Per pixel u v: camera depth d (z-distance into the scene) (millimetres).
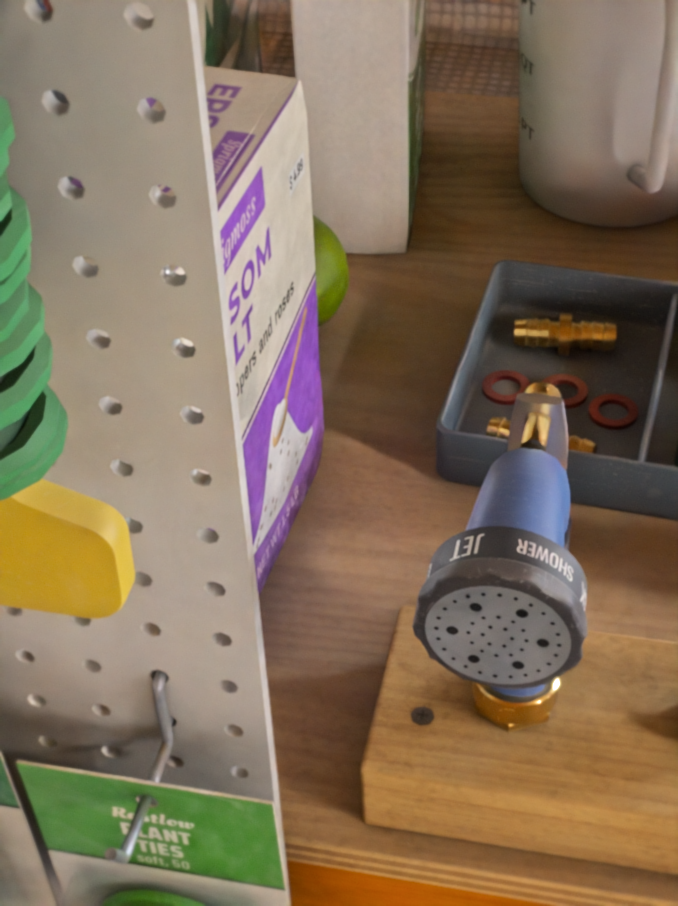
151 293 420
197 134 382
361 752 640
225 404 443
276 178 621
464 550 451
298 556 726
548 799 576
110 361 441
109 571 410
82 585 416
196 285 415
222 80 634
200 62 373
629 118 863
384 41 812
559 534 472
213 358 432
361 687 666
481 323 811
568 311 850
